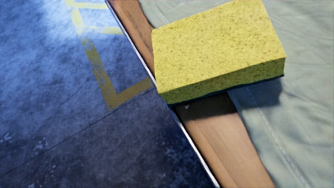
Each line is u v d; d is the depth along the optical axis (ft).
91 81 4.946
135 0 0.847
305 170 0.443
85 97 4.764
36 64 5.666
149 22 0.768
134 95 4.476
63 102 4.843
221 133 0.521
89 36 5.712
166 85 0.531
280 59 0.473
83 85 4.945
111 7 0.883
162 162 3.681
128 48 5.169
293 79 0.541
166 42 0.591
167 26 0.615
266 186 0.449
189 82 0.514
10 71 5.766
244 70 0.494
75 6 6.502
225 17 0.561
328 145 0.455
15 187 4.126
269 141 0.484
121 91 4.608
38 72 5.504
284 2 0.661
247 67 0.485
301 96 0.517
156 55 0.581
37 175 4.135
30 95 5.183
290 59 0.569
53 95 5.014
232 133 0.515
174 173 3.549
